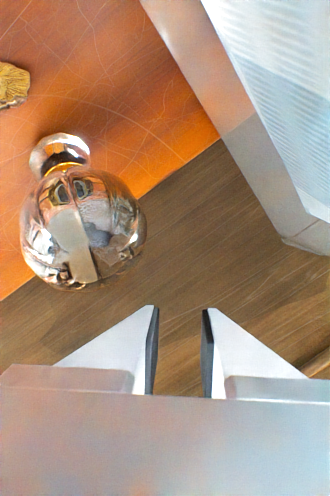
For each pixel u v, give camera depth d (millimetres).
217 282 303
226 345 107
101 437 52
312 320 245
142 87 179
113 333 114
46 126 176
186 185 392
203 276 314
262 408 61
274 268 282
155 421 56
